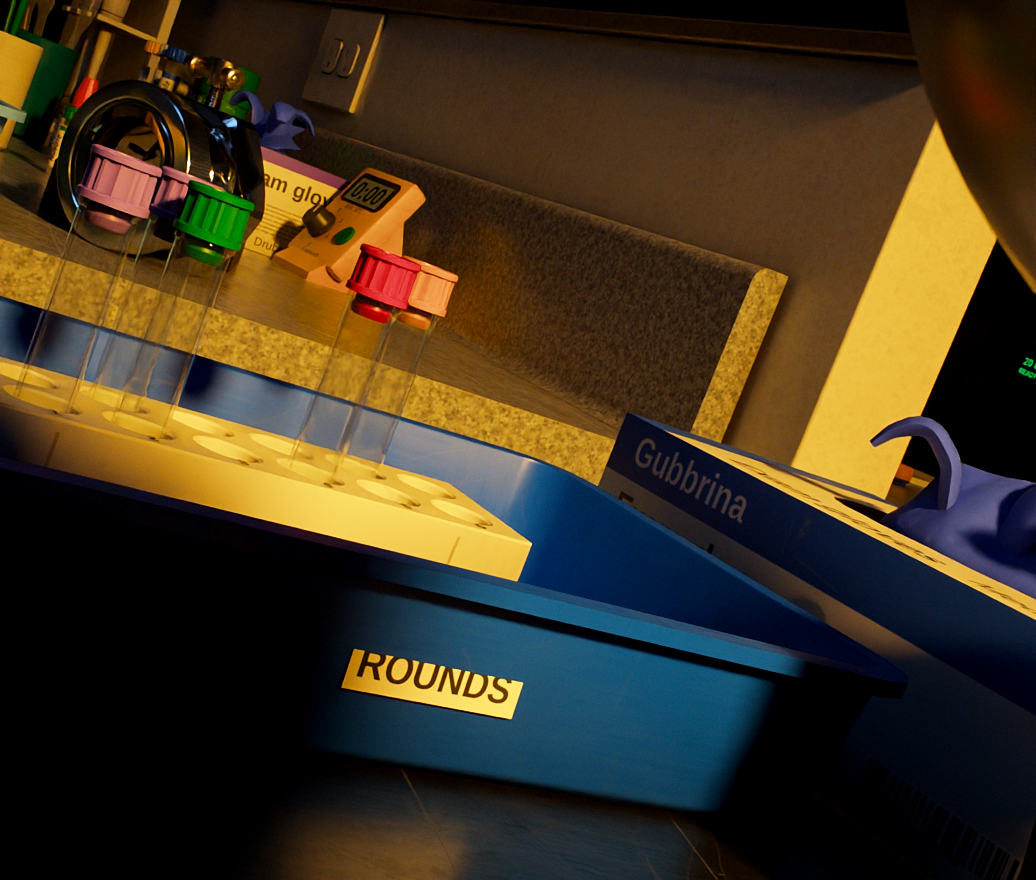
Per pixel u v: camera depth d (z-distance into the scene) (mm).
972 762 384
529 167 1005
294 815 274
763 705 350
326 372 654
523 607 302
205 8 1756
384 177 1028
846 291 712
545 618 313
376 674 299
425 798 306
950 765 389
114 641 273
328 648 293
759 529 467
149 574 270
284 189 1057
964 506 479
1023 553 461
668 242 806
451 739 314
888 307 709
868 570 427
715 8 4431
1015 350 4471
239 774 283
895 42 721
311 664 292
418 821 293
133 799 257
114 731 281
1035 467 4947
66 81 1338
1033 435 4578
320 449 413
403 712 306
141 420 363
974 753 384
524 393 786
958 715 391
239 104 1301
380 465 424
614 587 462
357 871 262
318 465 390
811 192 753
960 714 390
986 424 4489
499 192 979
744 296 735
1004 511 476
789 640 400
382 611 295
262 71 1526
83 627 269
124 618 272
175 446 347
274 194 1055
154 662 278
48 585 263
